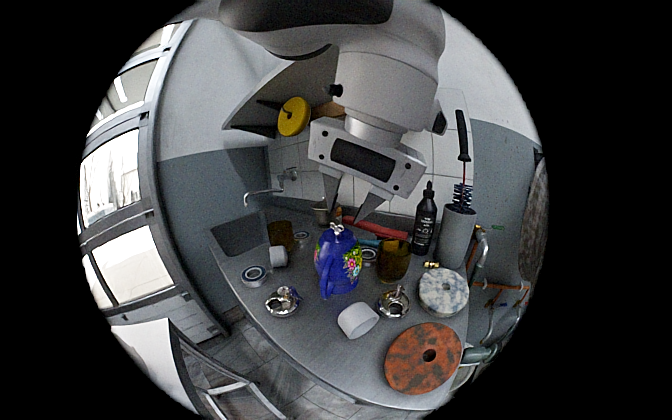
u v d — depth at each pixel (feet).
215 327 2.312
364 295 0.853
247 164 2.922
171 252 1.648
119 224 0.855
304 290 0.962
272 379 1.485
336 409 0.719
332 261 0.788
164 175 1.661
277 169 2.949
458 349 0.186
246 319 3.109
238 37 1.602
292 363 1.662
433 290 0.634
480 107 0.512
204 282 2.387
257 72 2.456
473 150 0.784
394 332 0.529
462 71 0.438
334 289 0.893
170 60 0.673
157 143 1.406
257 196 3.227
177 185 1.895
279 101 1.528
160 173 1.589
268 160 3.135
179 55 0.848
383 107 0.246
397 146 0.383
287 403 0.892
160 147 1.478
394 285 0.878
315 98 1.549
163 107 1.246
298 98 1.159
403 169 0.395
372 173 0.425
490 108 0.401
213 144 2.285
